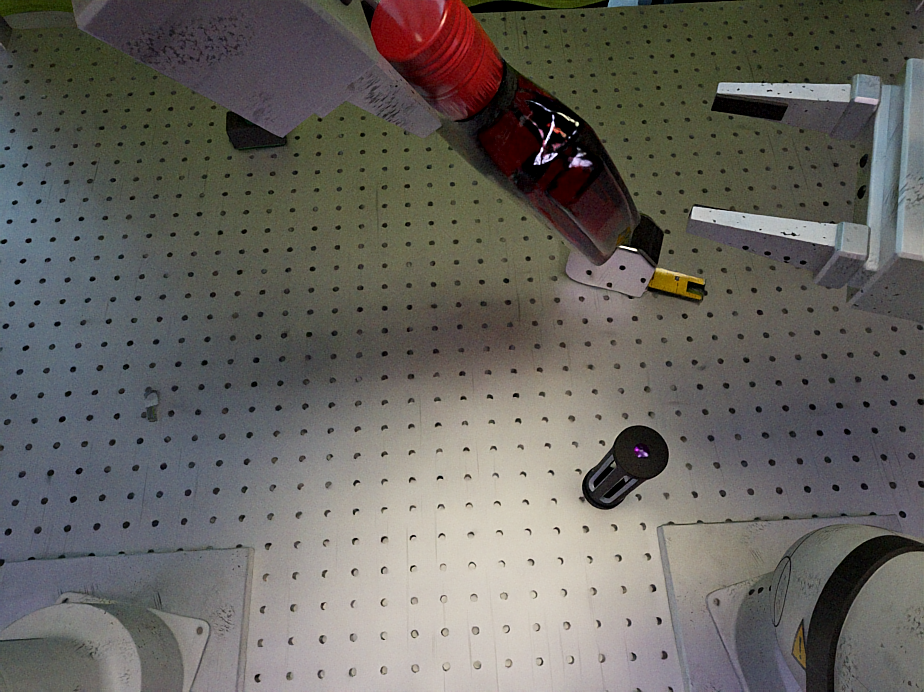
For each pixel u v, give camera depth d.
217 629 0.510
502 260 0.670
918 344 0.622
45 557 0.549
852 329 0.629
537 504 0.563
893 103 0.278
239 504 0.566
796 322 0.633
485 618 0.527
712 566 0.526
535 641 0.520
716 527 0.538
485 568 0.542
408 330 0.641
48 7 0.812
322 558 0.547
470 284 0.653
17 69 0.776
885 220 0.253
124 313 0.643
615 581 0.537
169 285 0.655
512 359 0.619
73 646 0.421
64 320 0.640
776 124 0.734
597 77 0.765
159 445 0.588
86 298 0.650
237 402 0.604
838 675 0.224
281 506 0.565
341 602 0.533
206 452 0.585
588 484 0.547
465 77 0.250
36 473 0.579
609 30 0.796
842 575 0.237
